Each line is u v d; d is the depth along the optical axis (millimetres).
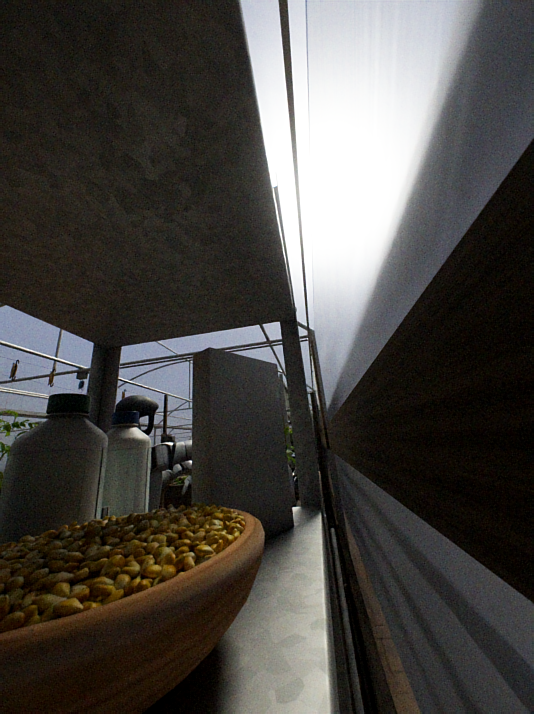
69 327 448
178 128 191
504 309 70
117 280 345
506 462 77
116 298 382
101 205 242
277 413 346
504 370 73
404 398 153
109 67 158
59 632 73
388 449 204
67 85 164
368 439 277
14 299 360
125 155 205
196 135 197
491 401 80
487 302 75
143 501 337
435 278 101
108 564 102
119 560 105
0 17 137
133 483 329
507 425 75
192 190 237
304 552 237
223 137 200
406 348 140
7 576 102
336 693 121
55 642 71
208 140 201
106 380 529
